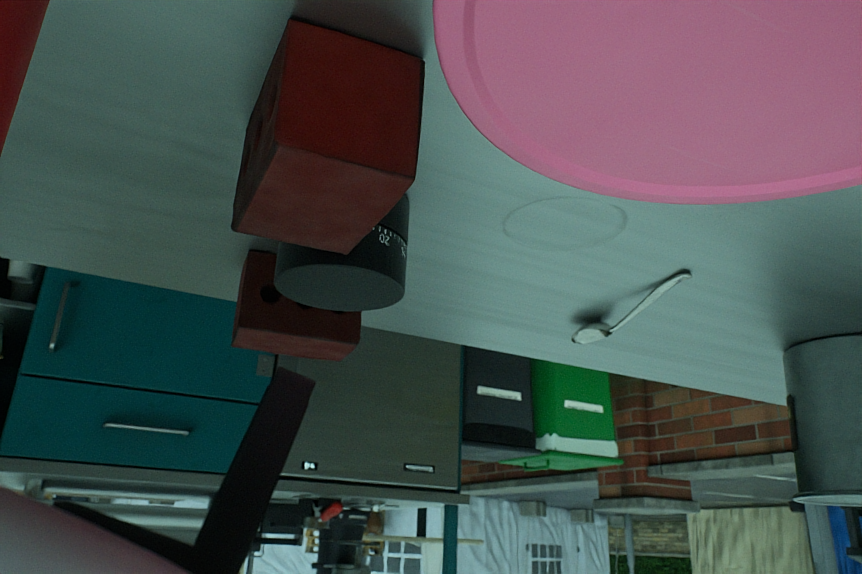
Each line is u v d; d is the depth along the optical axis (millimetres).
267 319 405
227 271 452
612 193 163
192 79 262
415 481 1874
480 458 2809
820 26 112
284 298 414
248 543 53
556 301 483
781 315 492
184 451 1618
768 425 2840
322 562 2214
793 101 131
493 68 125
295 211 253
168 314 1697
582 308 495
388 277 316
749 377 666
